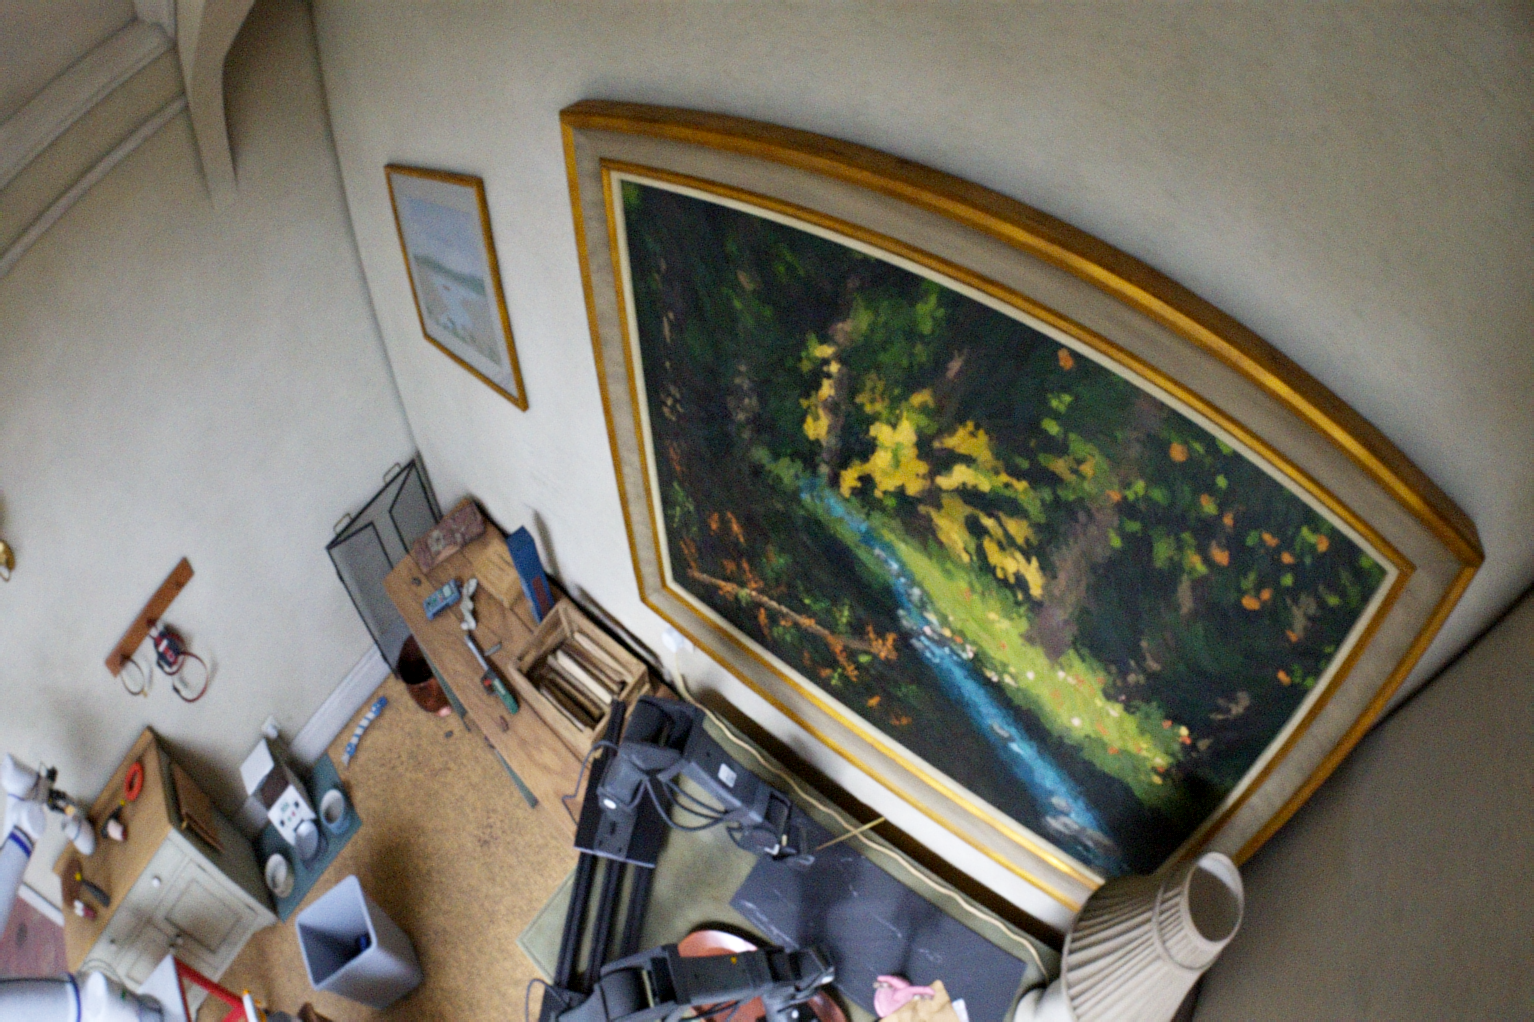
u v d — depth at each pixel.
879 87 0.561
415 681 2.516
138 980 1.055
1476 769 0.224
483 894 2.048
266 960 1.663
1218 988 0.549
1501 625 0.239
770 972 0.855
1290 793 0.526
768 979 0.833
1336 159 0.277
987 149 0.525
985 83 0.489
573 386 1.261
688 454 1.075
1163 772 0.707
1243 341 0.401
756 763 1.372
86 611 1.095
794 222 0.691
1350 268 0.308
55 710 0.961
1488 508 0.242
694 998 0.744
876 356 0.725
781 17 0.578
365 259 1.869
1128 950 0.589
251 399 1.661
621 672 1.651
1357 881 0.344
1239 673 0.558
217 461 1.582
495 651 1.768
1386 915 0.276
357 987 1.513
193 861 1.362
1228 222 0.389
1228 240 0.397
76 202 0.747
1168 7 0.330
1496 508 0.233
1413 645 0.331
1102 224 0.484
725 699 1.534
